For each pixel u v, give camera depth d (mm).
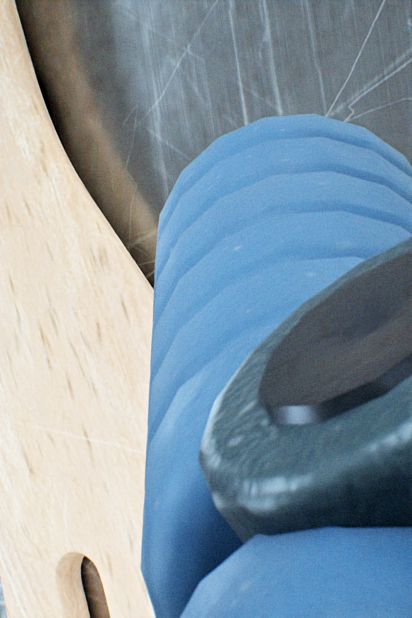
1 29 245
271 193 78
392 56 218
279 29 227
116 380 240
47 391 248
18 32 247
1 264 250
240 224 77
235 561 51
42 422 249
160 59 239
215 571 52
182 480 60
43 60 252
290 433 52
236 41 232
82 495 246
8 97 245
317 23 224
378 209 77
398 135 218
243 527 53
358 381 51
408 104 217
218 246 75
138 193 244
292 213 76
